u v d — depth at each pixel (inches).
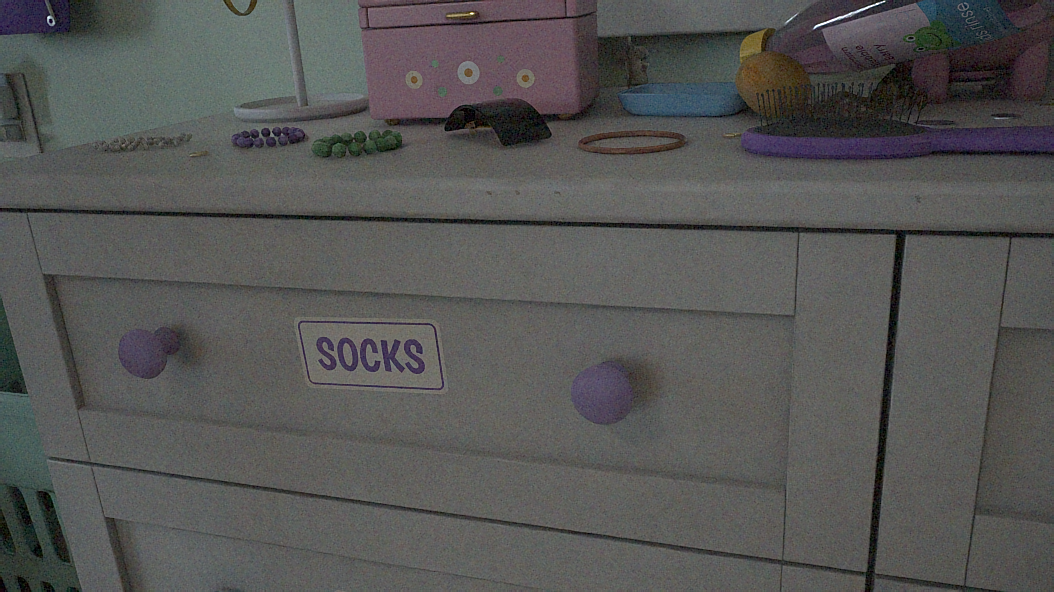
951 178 15.54
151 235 21.69
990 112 22.43
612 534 20.31
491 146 21.97
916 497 17.63
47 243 22.91
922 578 18.19
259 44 39.53
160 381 23.71
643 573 20.40
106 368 24.21
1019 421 16.78
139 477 24.83
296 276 20.70
